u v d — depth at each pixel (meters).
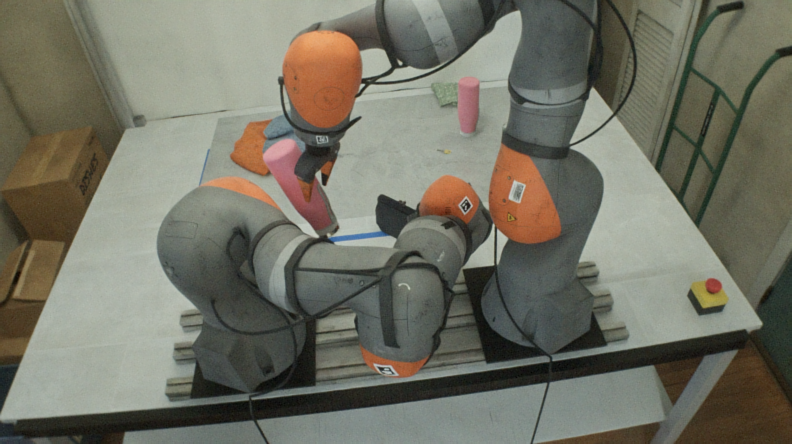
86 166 2.255
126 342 1.341
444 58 0.851
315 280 0.857
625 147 1.824
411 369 0.850
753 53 1.937
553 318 1.142
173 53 1.970
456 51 0.845
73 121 2.487
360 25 0.892
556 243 1.106
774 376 2.017
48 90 2.362
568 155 1.008
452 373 1.231
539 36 0.815
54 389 1.244
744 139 2.067
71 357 1.312
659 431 1.751
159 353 1.312
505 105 2.058
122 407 1.204
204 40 1.954
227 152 1.937
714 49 2.174
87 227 1.682
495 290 1.235
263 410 1.191
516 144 0.950
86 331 1.372
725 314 1.293
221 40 1.958
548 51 0.830
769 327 2.031
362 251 0.852
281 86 0.870
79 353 1.321
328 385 1.226
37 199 2.106
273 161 1.011
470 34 0.827
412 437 1.724
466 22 0.808
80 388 1.244
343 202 1.694
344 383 1.228
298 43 0.817
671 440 1.721
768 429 1.863
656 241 1.493
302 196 1.057
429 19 0.800
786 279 1.911
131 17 1.860
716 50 2.162
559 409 1.761
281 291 0.889
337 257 0.860
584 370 1.232
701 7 2.214
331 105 0.858
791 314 1.907
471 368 1.237
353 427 1.761
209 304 1.023
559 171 0.952
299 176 0.978
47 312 1.426
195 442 1.743
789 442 1.816
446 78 2.181
